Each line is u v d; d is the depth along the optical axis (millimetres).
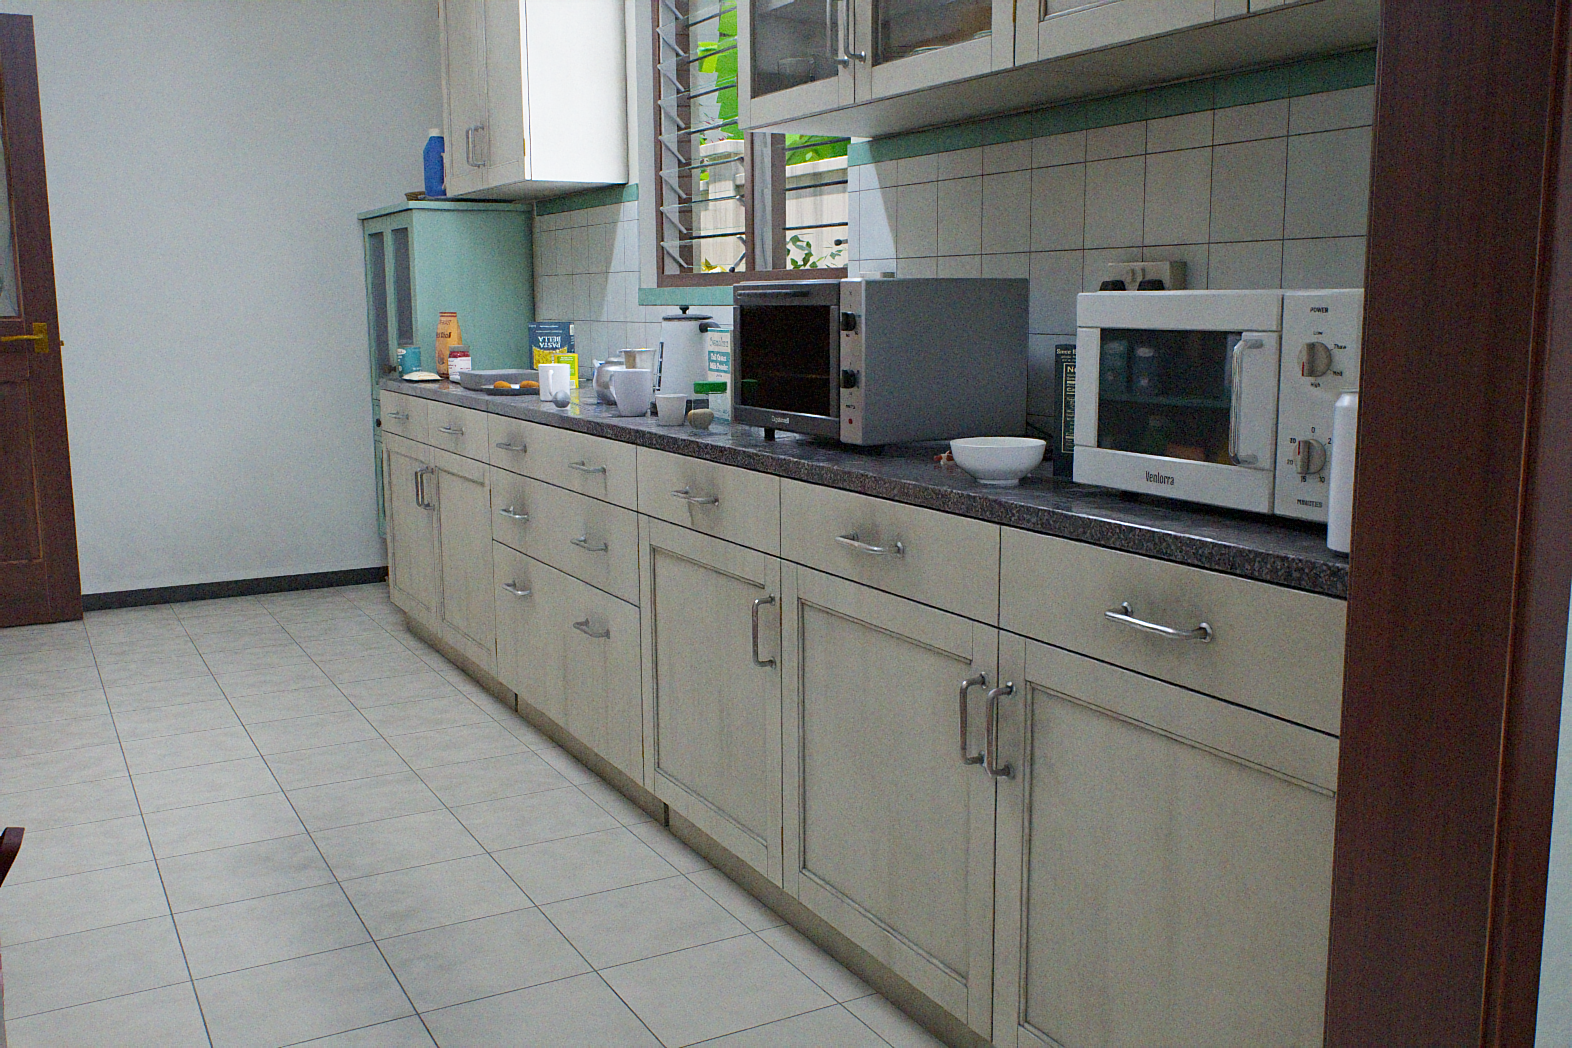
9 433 4926
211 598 5464
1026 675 1844
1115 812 1726
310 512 5603
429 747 3637
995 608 1891
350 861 2902
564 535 3333
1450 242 1162
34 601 5028
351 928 2592
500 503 3744
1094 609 1717
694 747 2800
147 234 5196
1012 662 1868
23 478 4966
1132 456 1802
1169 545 1598
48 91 4987
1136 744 1683
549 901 2703
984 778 1943
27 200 4855
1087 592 1726
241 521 5484
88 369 5162
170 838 3032
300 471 5565
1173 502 1819
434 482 4301
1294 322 1562
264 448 5489
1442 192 1164
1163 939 1670
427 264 4907
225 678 4316
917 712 2091
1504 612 1146
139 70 5114
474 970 2426
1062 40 2067
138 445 5275
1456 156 1151
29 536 5000
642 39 4174
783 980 2384
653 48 4180
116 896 2738
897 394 2377
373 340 5513
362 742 3682
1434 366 1184
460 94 4639
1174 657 1605
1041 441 2046
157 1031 2230
